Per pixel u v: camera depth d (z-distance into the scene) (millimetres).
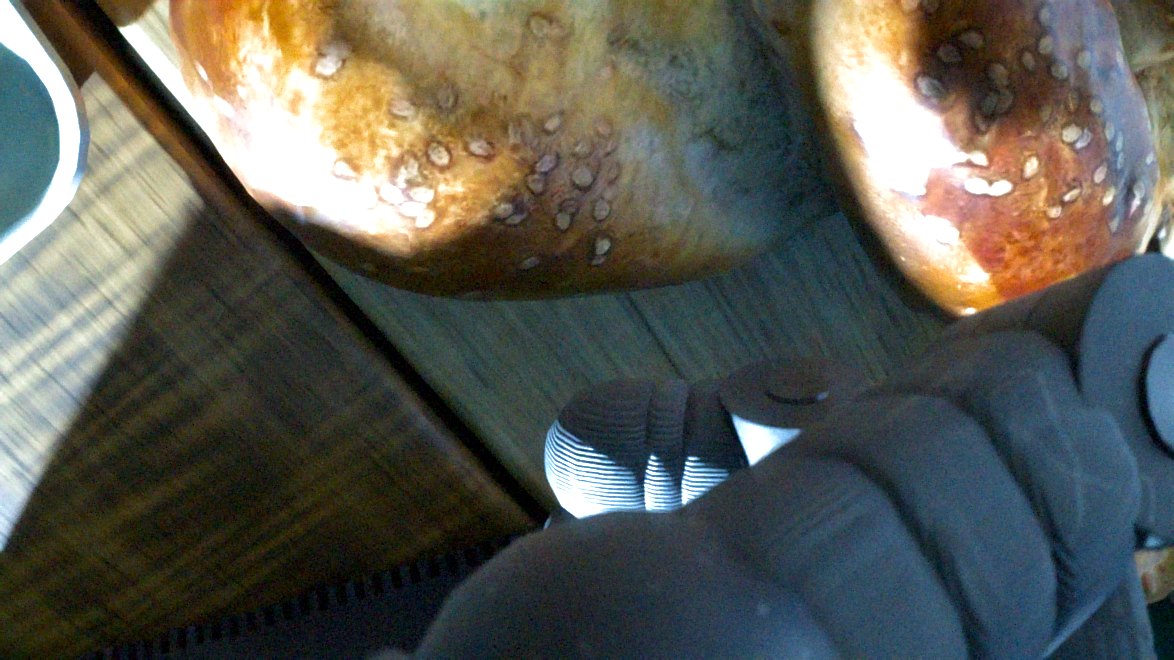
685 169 149
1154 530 58
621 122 140
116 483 198
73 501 197
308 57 123
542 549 52
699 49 141
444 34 129
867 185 140
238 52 124
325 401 202
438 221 136
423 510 217
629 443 105
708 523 54
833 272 217
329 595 207
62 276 180
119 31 181
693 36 140
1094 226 138
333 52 123
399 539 218
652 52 140
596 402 108
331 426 204
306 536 213
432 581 205
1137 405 60
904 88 128
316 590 218
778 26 137
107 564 205
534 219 140
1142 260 62
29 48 147
